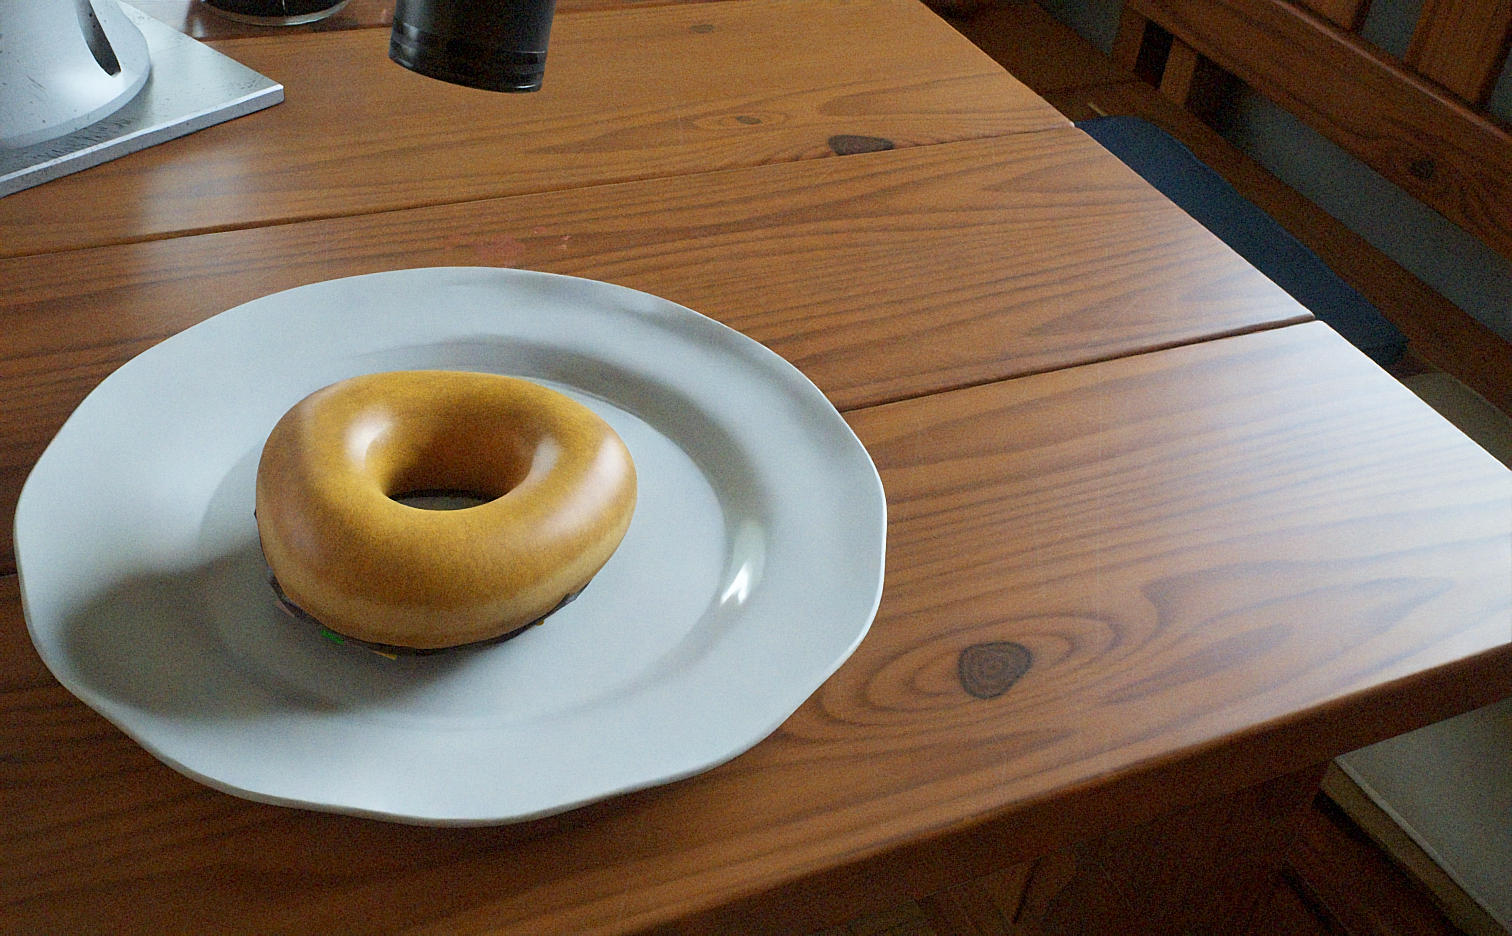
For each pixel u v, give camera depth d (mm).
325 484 392
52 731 387
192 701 377
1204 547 492
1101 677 441
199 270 556
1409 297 1237
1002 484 507
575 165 647
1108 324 592
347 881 362
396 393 429
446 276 530
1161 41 1532
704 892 370
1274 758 445
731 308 573
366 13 745
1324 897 780
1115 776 414
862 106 721
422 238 589
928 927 1268
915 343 567
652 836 381
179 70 659
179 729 367
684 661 411
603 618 427
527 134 664
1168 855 562
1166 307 606
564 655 415
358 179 619
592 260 589
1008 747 416
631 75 721
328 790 356
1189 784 433
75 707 394
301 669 401
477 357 512
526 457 427
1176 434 539
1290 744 445
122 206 585
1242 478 523
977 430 529
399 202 609
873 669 434
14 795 371
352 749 371
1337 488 524
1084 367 566
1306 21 1278
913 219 641
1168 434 538
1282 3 1299
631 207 624
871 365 553
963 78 757
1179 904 587
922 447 518
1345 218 1418
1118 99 1481
